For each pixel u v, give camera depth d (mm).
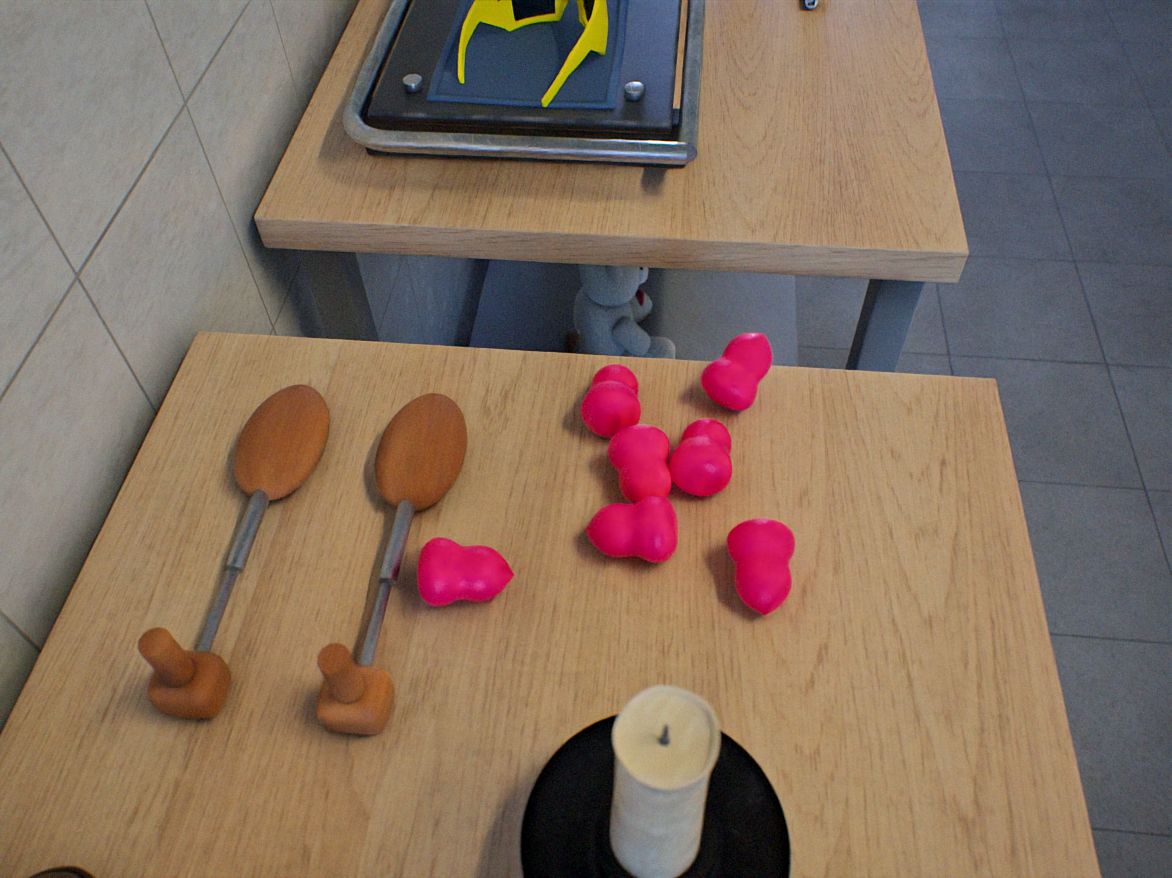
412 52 916
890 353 938
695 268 853
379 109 859
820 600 611
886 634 595
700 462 632
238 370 746
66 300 630
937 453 680
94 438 671
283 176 897
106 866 522
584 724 565
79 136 632
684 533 644
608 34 926
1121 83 2489
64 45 611
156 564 640
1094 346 1925
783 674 580
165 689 552
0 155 560
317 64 1026
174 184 754
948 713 563
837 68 985
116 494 703
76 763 558
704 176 881
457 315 1769
